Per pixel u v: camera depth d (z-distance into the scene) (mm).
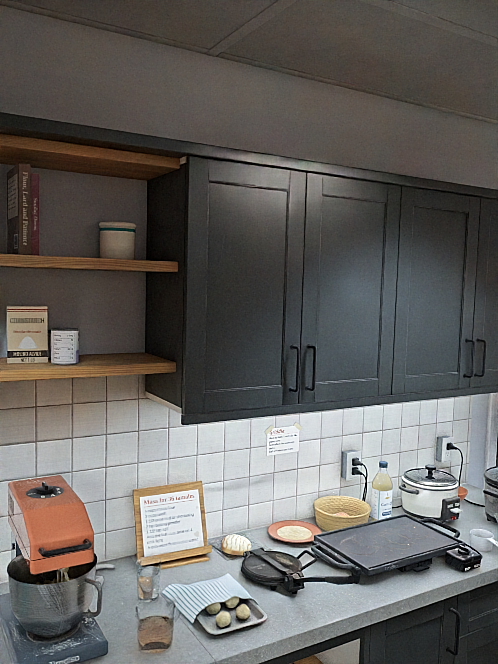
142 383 2025
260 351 1882
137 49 1926
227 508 2239
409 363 2214
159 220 1893
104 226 1769
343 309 2034
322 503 2431
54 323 1871
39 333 1705
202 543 2061
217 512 2219
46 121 1484
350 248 2026
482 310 2381
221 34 1885
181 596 1755
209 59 2055
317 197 1931
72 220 1871
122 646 1546
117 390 1983
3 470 1824
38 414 1861
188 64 2018
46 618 1435
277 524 2310
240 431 2238
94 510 1980
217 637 1597
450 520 2377
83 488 1954
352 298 2050
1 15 1720
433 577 1961
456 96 2431
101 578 1848
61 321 1881
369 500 2600
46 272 1845
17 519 1534
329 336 2014
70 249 1876
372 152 2451
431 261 2224
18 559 1559
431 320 2252
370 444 2574
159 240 1896
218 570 1967
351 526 2207
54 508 1493
